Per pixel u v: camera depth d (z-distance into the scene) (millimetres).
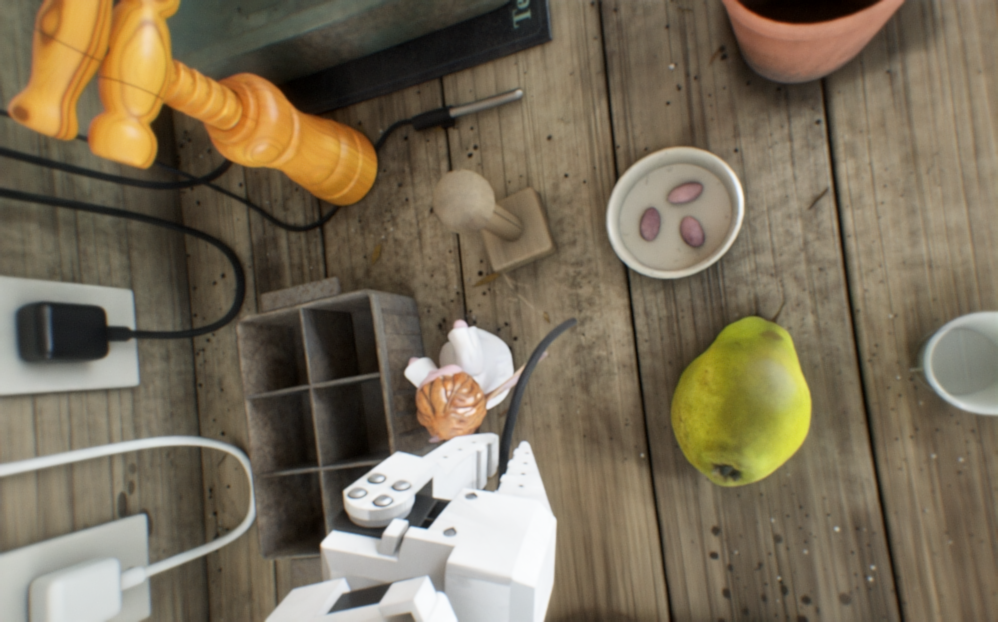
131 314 425
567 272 361
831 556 307
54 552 365
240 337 388
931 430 293
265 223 451
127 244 439
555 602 361
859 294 304
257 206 454
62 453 368
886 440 299
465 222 284
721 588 326
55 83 249
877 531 300
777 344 275
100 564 366
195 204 477
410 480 194
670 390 337
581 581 355
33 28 402
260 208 453
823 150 312
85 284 408
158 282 458
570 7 364
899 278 298
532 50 372
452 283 391
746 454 255
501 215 322
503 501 189
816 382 311
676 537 335
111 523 398
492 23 379
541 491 209
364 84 415
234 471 458
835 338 308
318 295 364
